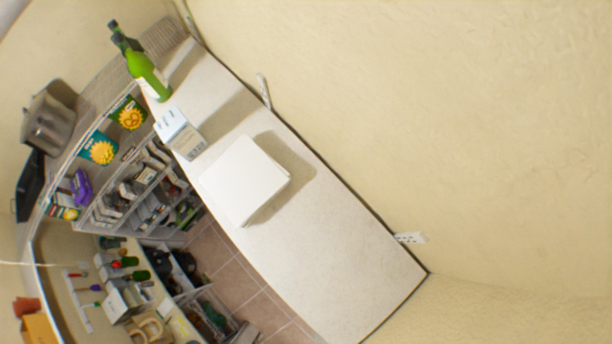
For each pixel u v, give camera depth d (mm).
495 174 152
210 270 2159
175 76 618
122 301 914
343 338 420
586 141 57
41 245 637
